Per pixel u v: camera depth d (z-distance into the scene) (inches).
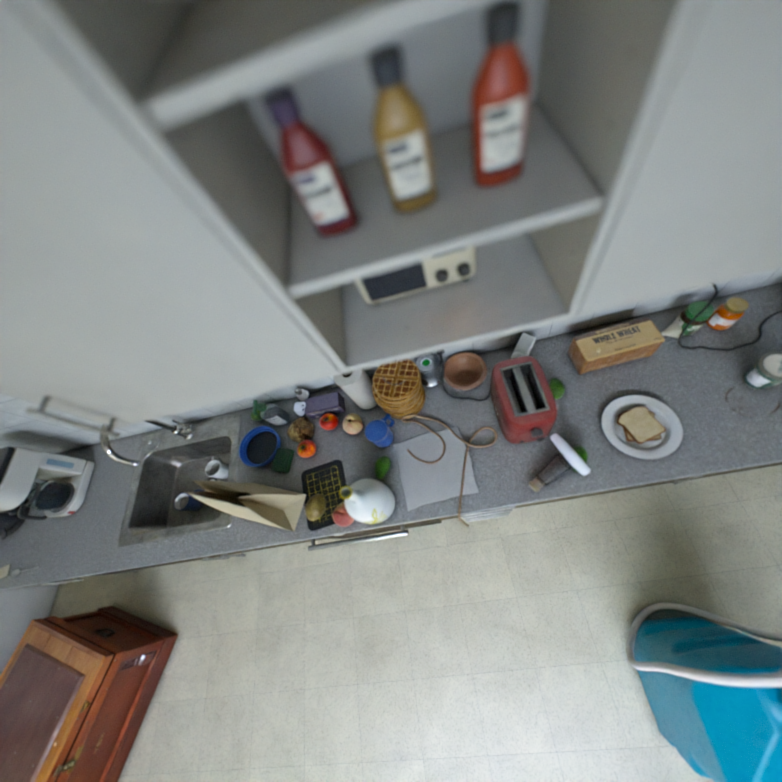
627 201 16.63
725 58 11.84
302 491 49.21
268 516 42.06
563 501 72.23
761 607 57.99
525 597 66.45
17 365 21.49
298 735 65.38
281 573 79.60
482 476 44.14
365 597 73.15
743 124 14.00
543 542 69.80
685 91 12.60
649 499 68.71
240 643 75.03
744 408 40.42
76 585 91.01
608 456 41.64
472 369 50.79
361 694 65.86
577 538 68.70
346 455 50.06
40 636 68.80
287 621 74.73
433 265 25.73
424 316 27.86
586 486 40.77
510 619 65.48
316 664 69.85
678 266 21.59
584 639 61.62
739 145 14.81
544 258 26.84
